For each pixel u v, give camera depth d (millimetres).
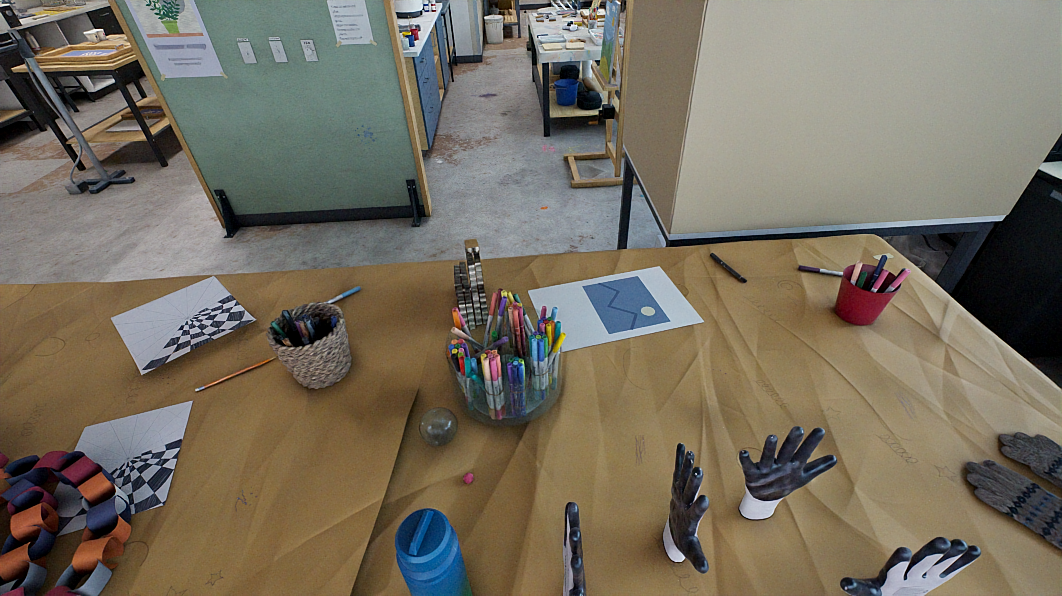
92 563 872
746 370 1224
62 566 911
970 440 1055
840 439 1064
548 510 958
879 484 983
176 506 992
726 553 888
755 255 1610
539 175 4219
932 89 1539
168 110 3141
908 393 1155
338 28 2925
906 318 1354
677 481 834
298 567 883
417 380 1230
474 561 889
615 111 3881
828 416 1111
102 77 6557
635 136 2233
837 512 941
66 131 5368
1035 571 856
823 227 1836
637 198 3843
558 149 4646
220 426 1140
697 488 752
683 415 1124
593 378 1218
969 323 1332
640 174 2179
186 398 1209
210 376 1264
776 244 1656
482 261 1631
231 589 868
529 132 5009
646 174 2077
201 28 2884
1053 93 1570
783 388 1177
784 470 845
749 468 835
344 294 1494
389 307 1458
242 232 3612
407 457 1060
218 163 3373
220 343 1358
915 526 918
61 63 4078
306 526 942
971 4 1400
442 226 3598
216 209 3570
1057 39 1472
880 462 1020
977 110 1589
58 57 4069
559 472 1021
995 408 1117
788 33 1416
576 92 4963
